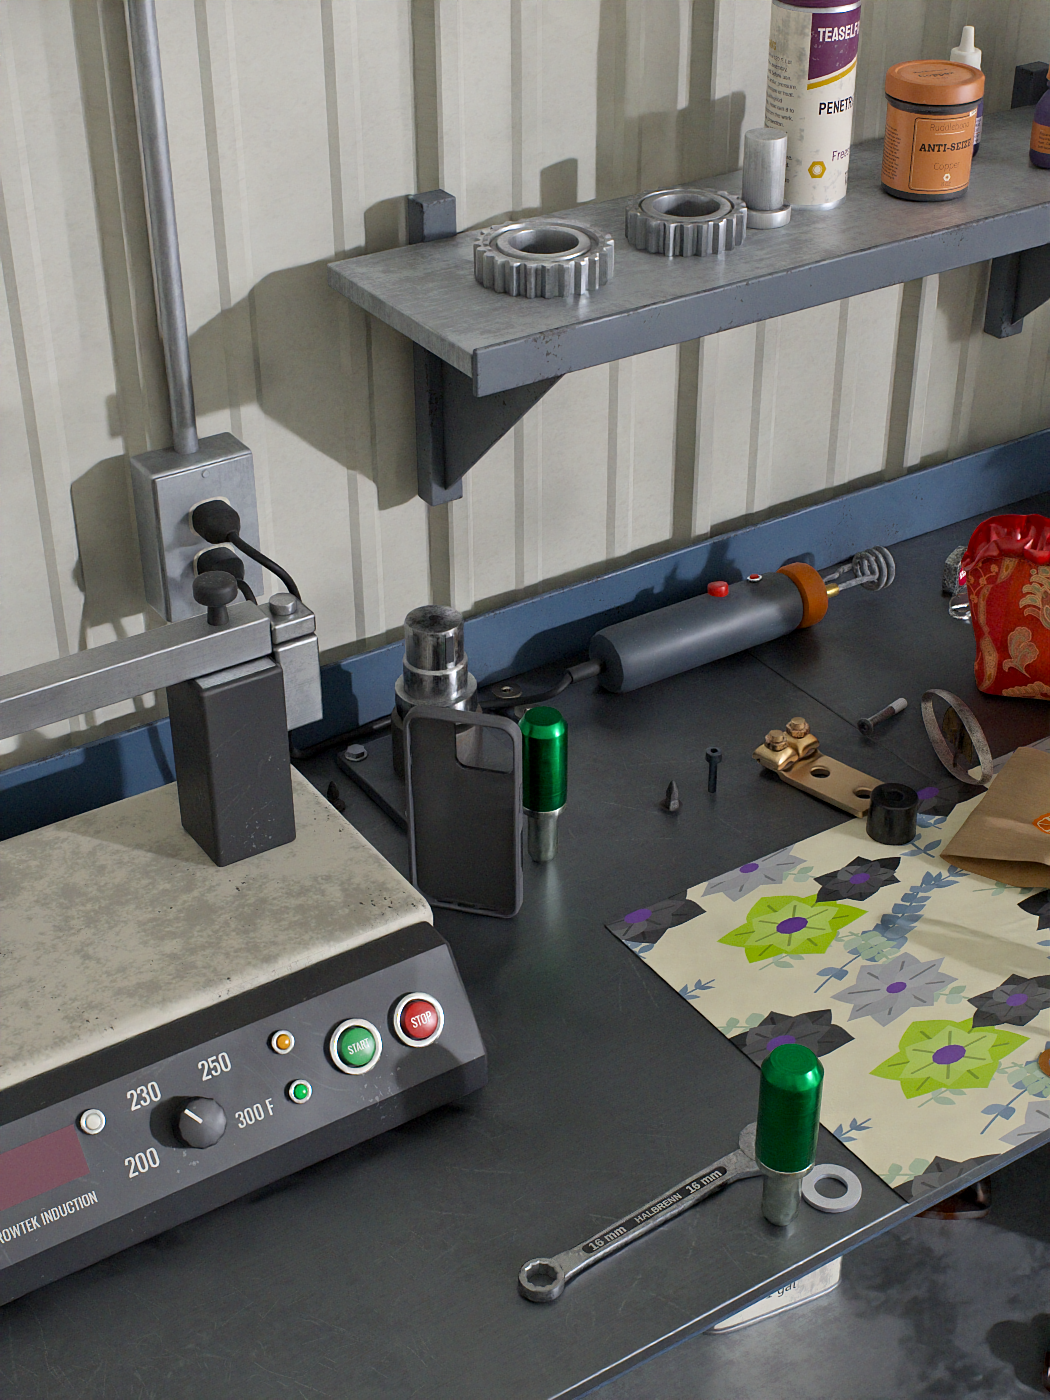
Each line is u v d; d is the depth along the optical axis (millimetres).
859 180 1649
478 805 1457
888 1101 1333
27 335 1431
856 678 1770
